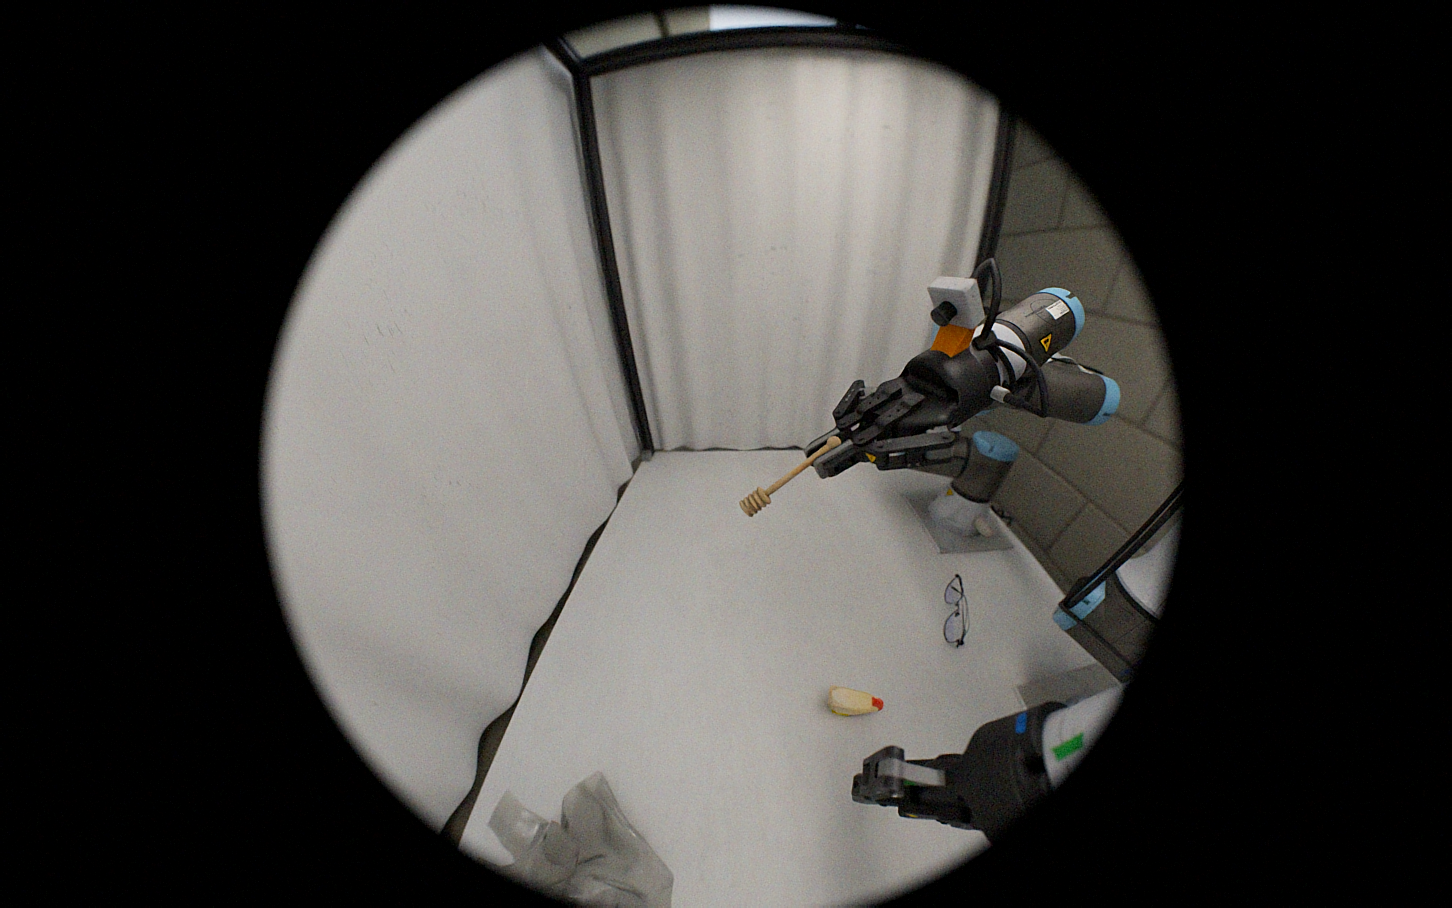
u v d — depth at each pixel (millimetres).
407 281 201
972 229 473
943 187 433
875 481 696
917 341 639
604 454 661
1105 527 468
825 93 364
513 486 374
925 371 207
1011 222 636
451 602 261
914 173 435
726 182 482
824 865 174
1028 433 716
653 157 459
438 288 238
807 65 334
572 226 468
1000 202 400
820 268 570
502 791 223
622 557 542
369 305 169
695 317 661
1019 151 517
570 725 297
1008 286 715
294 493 122
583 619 430
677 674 358
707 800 234
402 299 198
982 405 193
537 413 426
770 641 391
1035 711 89
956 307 167
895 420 205
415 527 234
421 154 176
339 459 162
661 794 239
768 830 207
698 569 511
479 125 219
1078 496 548
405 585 208
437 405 251
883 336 656
